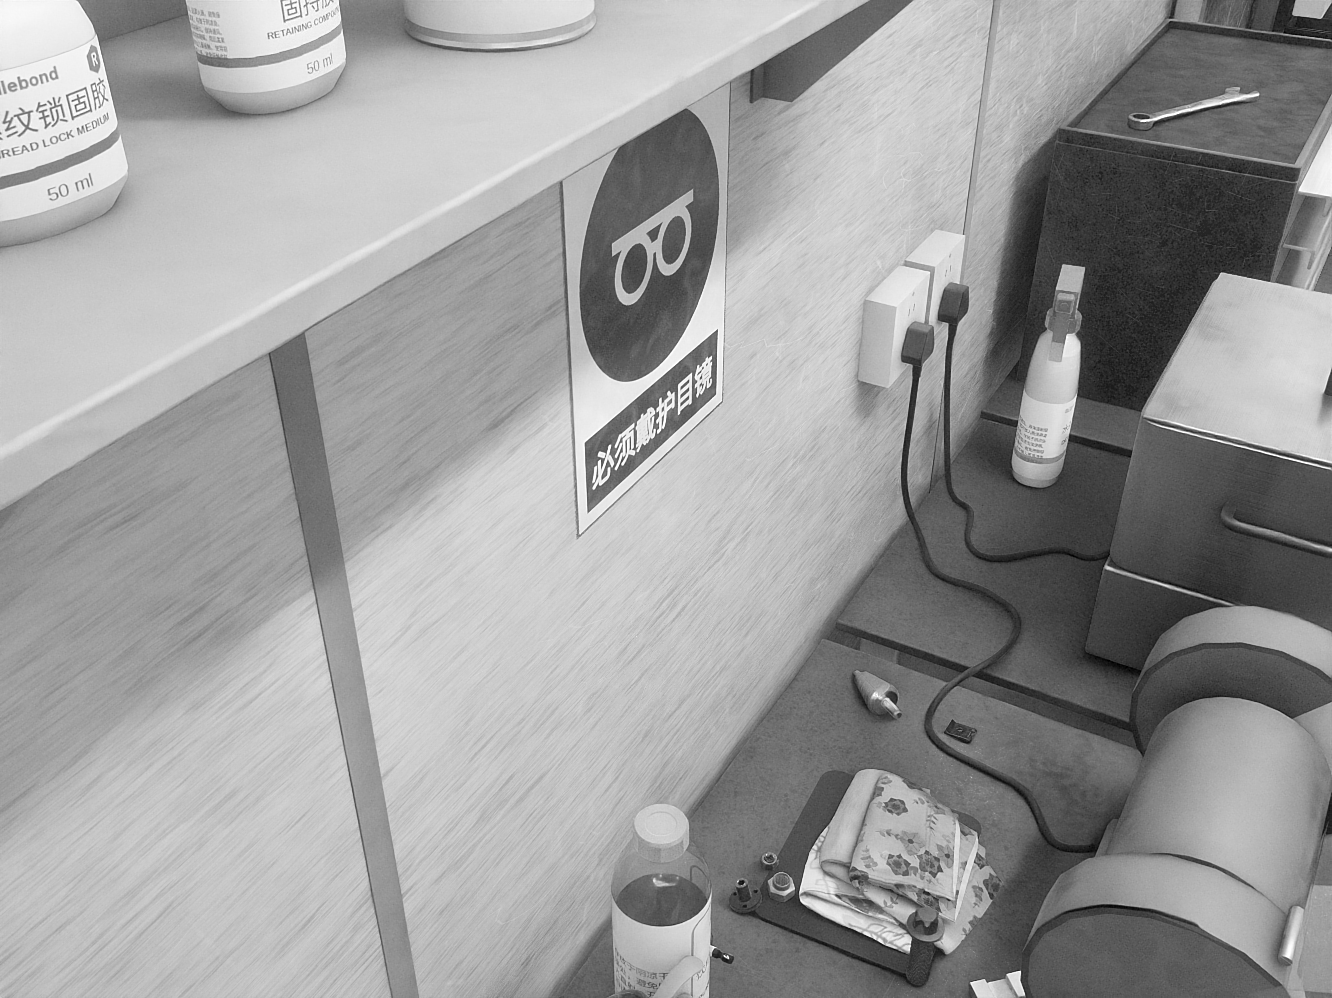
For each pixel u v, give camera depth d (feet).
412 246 1.099
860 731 3.945
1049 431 4.829
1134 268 5.145
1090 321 5.341
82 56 1.041
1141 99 5.386
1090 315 5.328
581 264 2.606
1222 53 5.890
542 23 1.478
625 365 2.881
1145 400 5.388
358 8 1.635
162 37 1.537
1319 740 3.246
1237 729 3.035
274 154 1.225
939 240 4.482
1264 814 2.843
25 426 0.835
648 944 2.792
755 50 1.538
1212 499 3.691
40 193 1.043
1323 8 6.678
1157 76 5.629
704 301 3.133
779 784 3.775
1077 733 3.933
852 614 4.387
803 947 3.327
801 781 3.783
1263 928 2.527
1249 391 3.785
